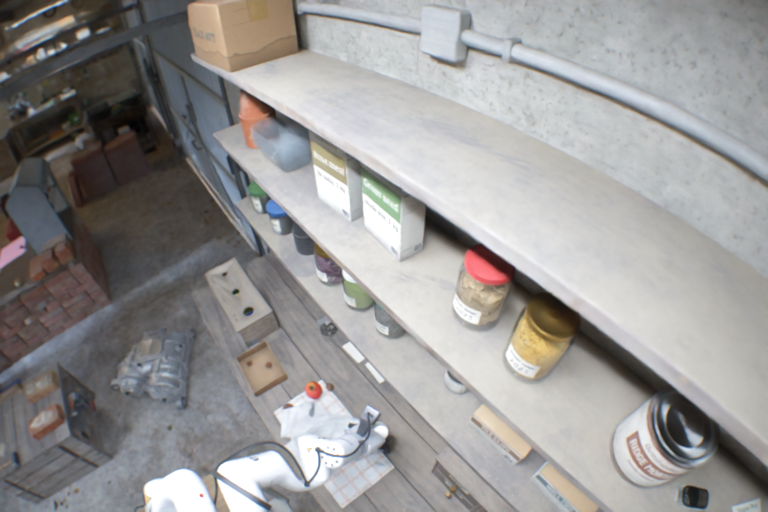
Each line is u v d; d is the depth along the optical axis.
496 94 0.549
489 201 0.410
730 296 0.305
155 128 5.065
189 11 0.815
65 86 4.842
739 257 0.350
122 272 2.915
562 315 0.494
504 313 0.665
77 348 2.338
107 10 4.285
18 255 2.282
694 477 0.418
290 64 0.799
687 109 0.334
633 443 0.418
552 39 0.427
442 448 1.219
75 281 2.335
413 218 0.693
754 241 0.326
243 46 0.763
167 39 2.548
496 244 0.376
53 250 2.189
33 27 3.797
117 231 3.320
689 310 0.296
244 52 0.774
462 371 0.585
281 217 1.237
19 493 1.307
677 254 0.350
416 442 1.237
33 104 4.549
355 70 0.744
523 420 0.521
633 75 0.368
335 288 1.123
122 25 4.972
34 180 2.012
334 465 0.855
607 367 0.575
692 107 0.328
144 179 4.000
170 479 0.638
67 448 1.491
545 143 0.514
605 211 0.401
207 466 1.842
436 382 0.905
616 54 0.371
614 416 0.512
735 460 0.419
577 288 0.320
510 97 0.532
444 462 0.997
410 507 1.076
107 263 2.996
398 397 1.363
